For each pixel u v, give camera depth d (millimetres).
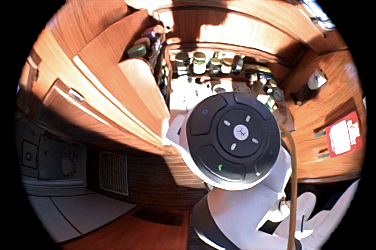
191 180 1264
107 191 1160
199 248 832
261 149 52
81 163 1188
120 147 628
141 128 340
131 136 366
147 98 277
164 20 271
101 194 1085
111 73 135
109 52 114
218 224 78
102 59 102
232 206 84
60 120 165
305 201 141
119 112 221
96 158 1354
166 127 564
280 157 65
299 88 433
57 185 365
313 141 346
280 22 140
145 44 184
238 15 232
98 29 78
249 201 78
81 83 101
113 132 317
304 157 420
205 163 57
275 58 397
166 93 376
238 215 75
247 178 50
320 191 760
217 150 57
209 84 625
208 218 88
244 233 61
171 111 597
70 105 126
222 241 62
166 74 442
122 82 175
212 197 111
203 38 381
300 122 476
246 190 86
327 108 209
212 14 250
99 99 158
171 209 1095
